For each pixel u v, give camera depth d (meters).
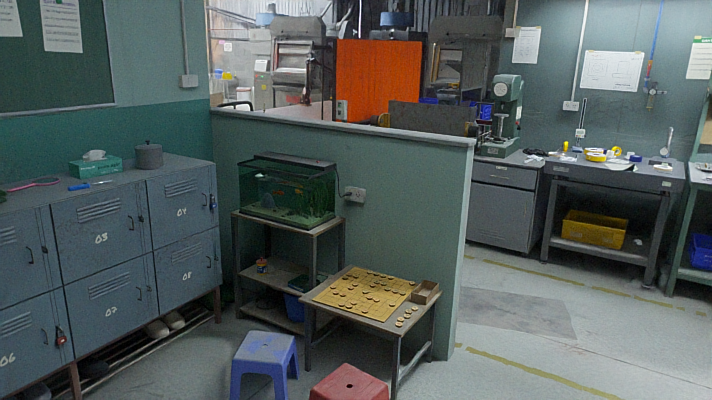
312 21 9.758
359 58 4.976
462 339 2.945
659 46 3.795
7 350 1.975
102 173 2.427
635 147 4.043
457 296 2.680
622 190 3.574
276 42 10.293
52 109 2.376
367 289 2.588
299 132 2.894
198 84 3.114
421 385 2.539
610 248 3.813
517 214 4.016
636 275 3.838
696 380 2.633
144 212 2.407
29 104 2.292
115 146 2.706
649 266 3.596
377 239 2.786
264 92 11.047
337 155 2.792
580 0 3.998
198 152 3.210
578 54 4.080
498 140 4.179
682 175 3.413
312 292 2.561
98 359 2.501
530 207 3.947
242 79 13.940
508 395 2.483
